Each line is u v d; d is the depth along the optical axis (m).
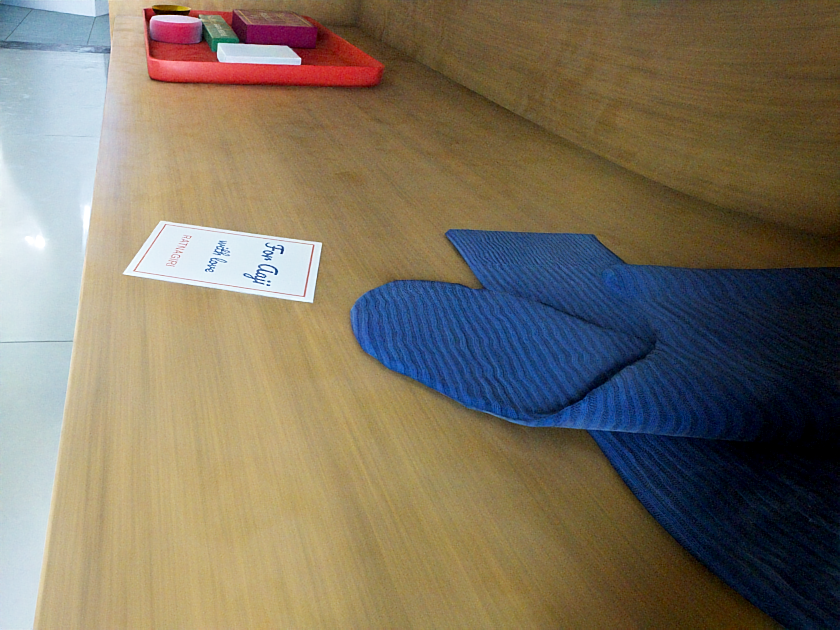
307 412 0.228
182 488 0.194
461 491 0.200
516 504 0.197
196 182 0.417
